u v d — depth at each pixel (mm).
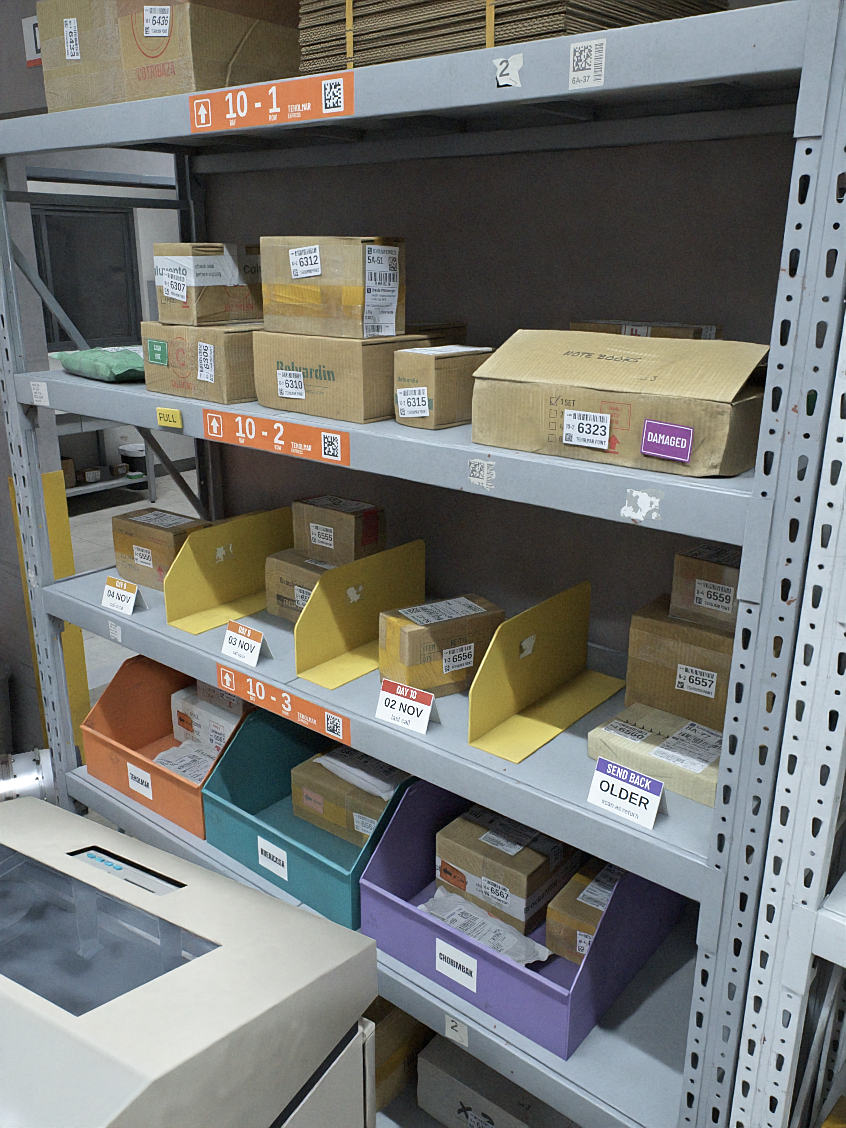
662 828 1187
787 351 916
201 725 2201
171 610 1814
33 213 6633
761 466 960
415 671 1484
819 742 991
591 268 1588
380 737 1432
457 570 1940
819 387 906
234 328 1507
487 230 1699
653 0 1147
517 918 1632
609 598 1722
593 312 1605
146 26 1457
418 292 1831
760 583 988
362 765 1900
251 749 1943
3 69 2533
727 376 1038
